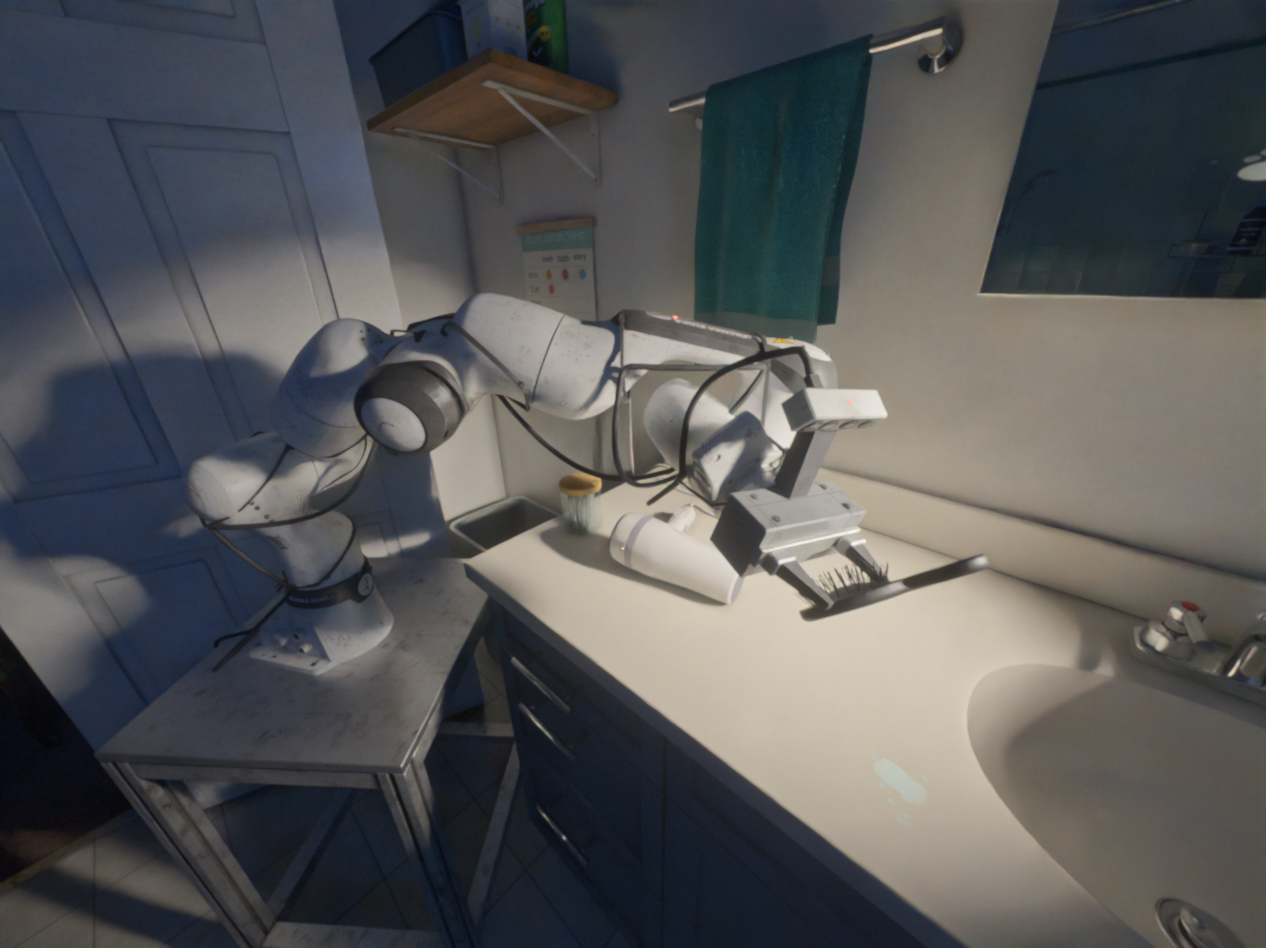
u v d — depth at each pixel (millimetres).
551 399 487
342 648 757
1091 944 317
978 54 555
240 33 743
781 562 347
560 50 820
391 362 480
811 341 702
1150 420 553
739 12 715
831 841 378
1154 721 513
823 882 446
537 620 628
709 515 874
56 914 1001
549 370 468
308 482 664
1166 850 484
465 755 1311
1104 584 614
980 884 349
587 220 1038
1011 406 639
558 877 1043
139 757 621
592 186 1016
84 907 1012
